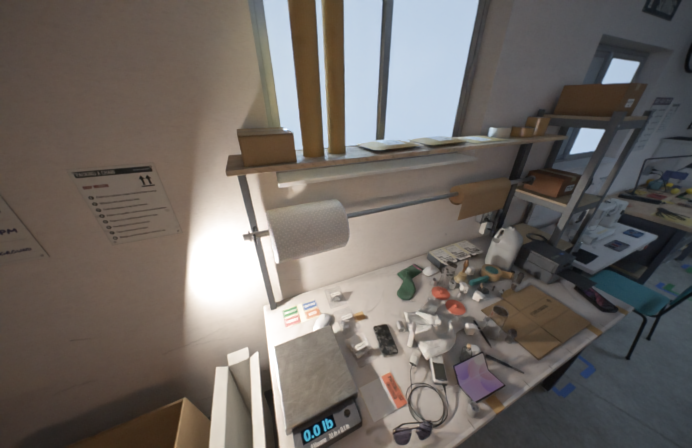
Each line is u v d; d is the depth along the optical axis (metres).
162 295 0.959
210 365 1.236
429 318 1.069
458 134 1.435
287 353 0.909
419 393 0.839
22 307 0.775
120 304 0.904
